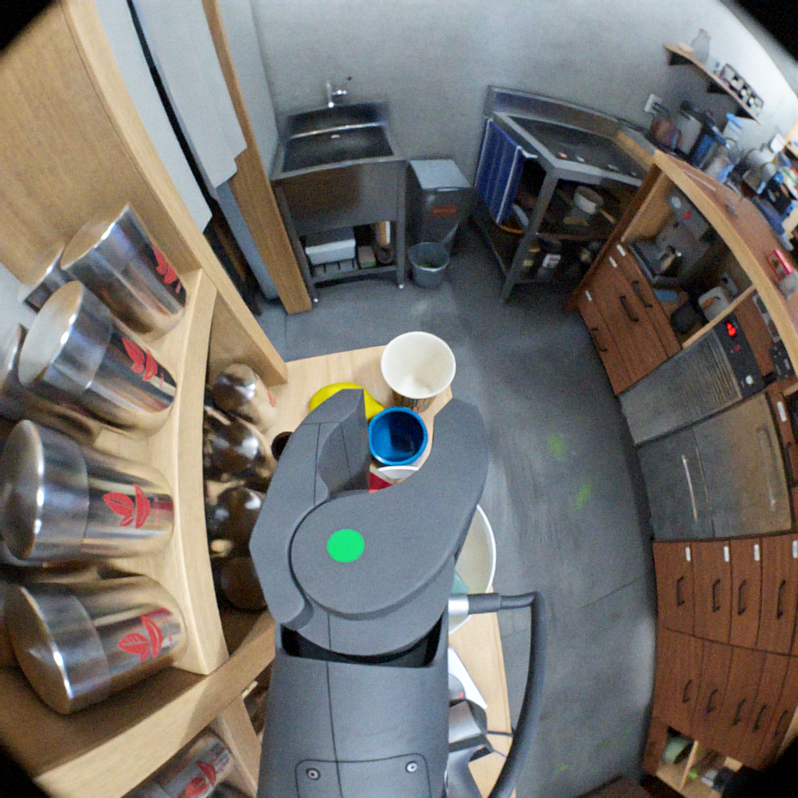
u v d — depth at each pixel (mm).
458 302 1410
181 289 205
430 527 96
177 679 108
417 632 79
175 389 187
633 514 1047
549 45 568
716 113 529
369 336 1347
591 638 867
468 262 1505
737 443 530
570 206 1079
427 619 82
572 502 1084
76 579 114
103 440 177
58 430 138
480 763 253
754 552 405
